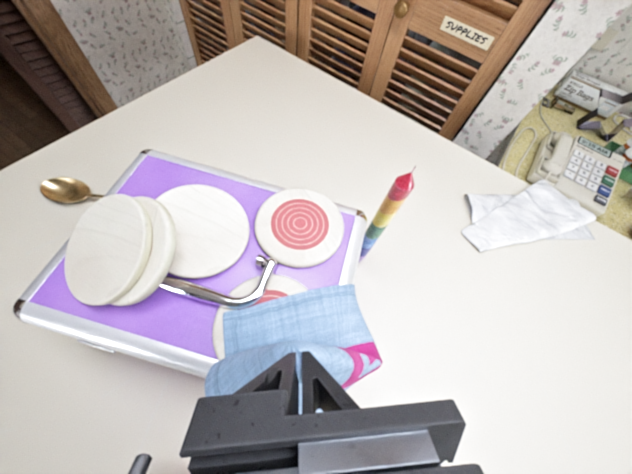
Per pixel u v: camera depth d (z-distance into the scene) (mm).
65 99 1175
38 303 239
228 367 173
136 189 305
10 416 336
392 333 437
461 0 583
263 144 599
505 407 405
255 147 592
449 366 423
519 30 548
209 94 656
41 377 358
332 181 572
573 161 756
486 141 708
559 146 744
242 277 271
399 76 761
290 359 130
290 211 302
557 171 720
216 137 593
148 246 223
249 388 106
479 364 430
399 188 291
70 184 487
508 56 586
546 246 556
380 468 73
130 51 1062
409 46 701
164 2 1059
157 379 371
